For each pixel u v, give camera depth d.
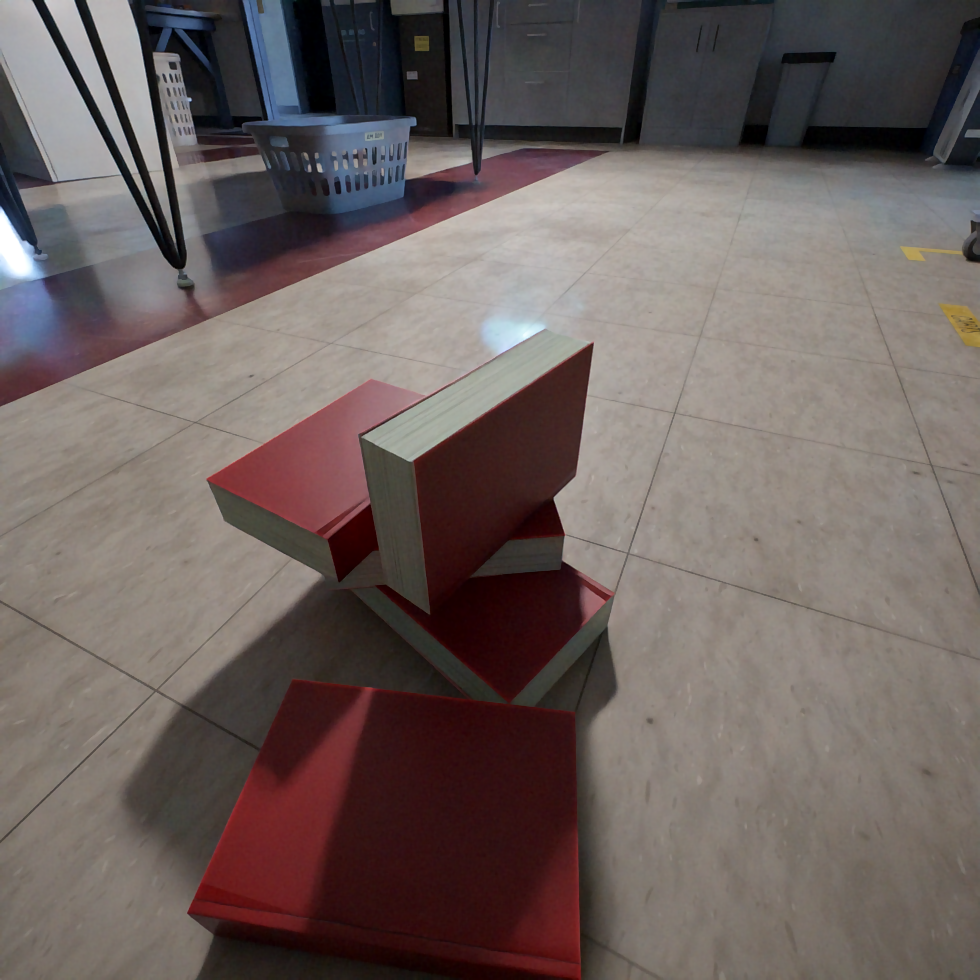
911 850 0.318
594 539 0.537
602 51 3.545
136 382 0.831
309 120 2.036
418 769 0.316
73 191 2.332
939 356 0.878
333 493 0.391
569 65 3.672
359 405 0.495
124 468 0.645
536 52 3.708
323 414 0.483
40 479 0.628
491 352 0.910
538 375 0.356
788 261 1.340
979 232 1.287
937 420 0.715
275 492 0.393
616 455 0.657
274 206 2.006
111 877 0.312
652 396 0.778
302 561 0.393
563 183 2.385
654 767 0.358
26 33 2.299
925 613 0.459
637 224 1.699
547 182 2.413
